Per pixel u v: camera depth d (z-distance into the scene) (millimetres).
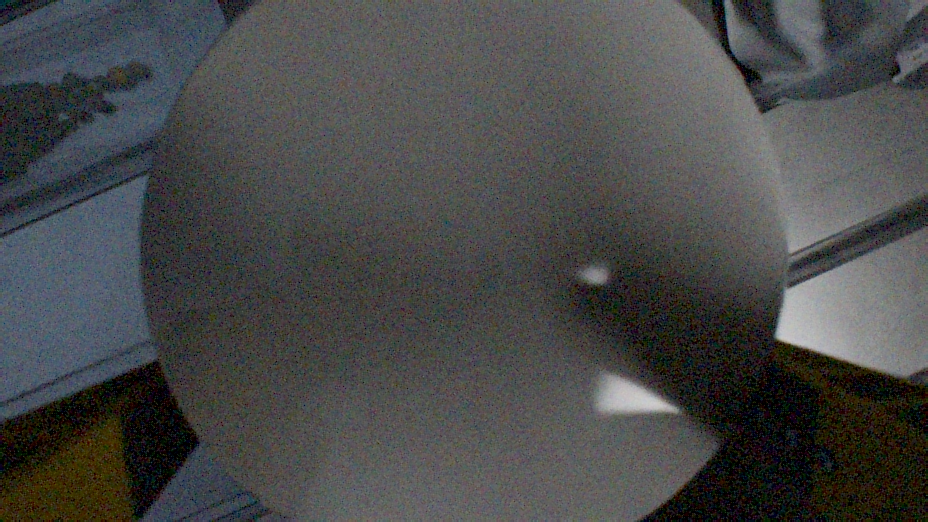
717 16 198
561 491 88
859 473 72
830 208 206
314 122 81
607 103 84
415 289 84
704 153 85
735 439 203
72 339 194
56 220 191
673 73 84
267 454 85
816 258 220
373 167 82
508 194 84
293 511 86
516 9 82
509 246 85
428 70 82
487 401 86
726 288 87
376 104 82
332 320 84
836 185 206
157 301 82
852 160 205
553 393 87
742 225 86
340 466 86
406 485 87
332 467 86
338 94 81
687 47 84
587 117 84
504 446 87
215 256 82
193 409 84
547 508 88
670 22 83
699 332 87
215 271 82
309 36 80
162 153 80
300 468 86
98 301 194
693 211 86
